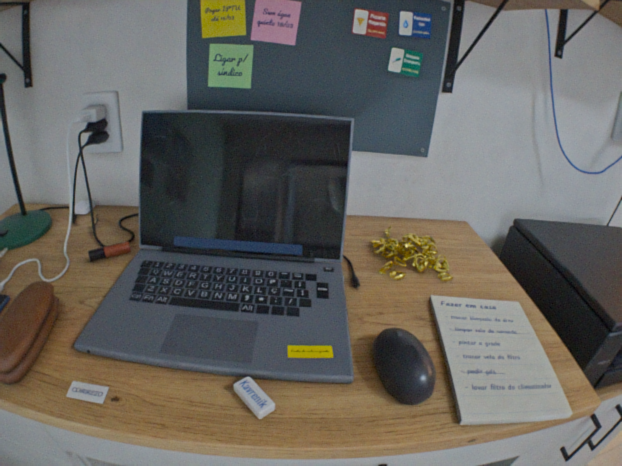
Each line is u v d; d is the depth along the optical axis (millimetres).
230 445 290
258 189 522
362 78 591
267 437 301
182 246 538
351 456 304
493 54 575
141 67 572
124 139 636
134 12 522
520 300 503
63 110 597
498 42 563
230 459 326
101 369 344
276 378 358
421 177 697
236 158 513
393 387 342
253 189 522
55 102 587
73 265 505
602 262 542
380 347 379
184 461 331
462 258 606
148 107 610
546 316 557
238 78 584
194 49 555
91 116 553
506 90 609
